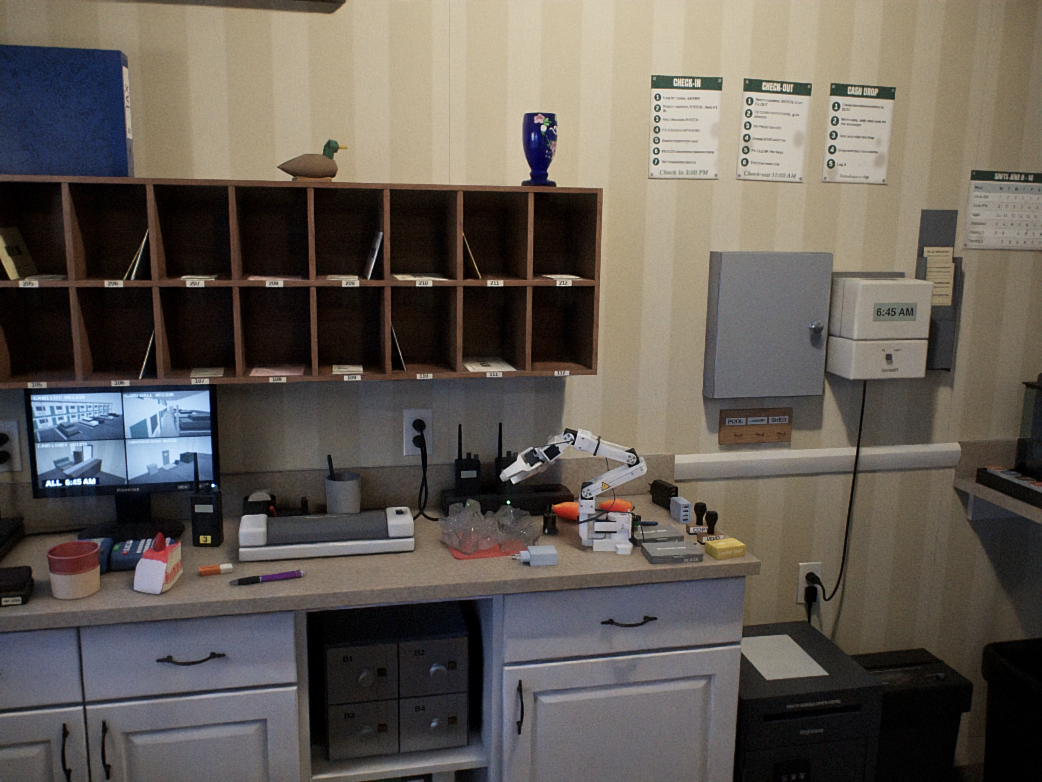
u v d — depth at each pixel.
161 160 1.994
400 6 2.042
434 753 1.983
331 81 2.040
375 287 2.137
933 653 2.688
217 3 1.961
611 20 2.148
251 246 2.061
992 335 2.532
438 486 2.246
